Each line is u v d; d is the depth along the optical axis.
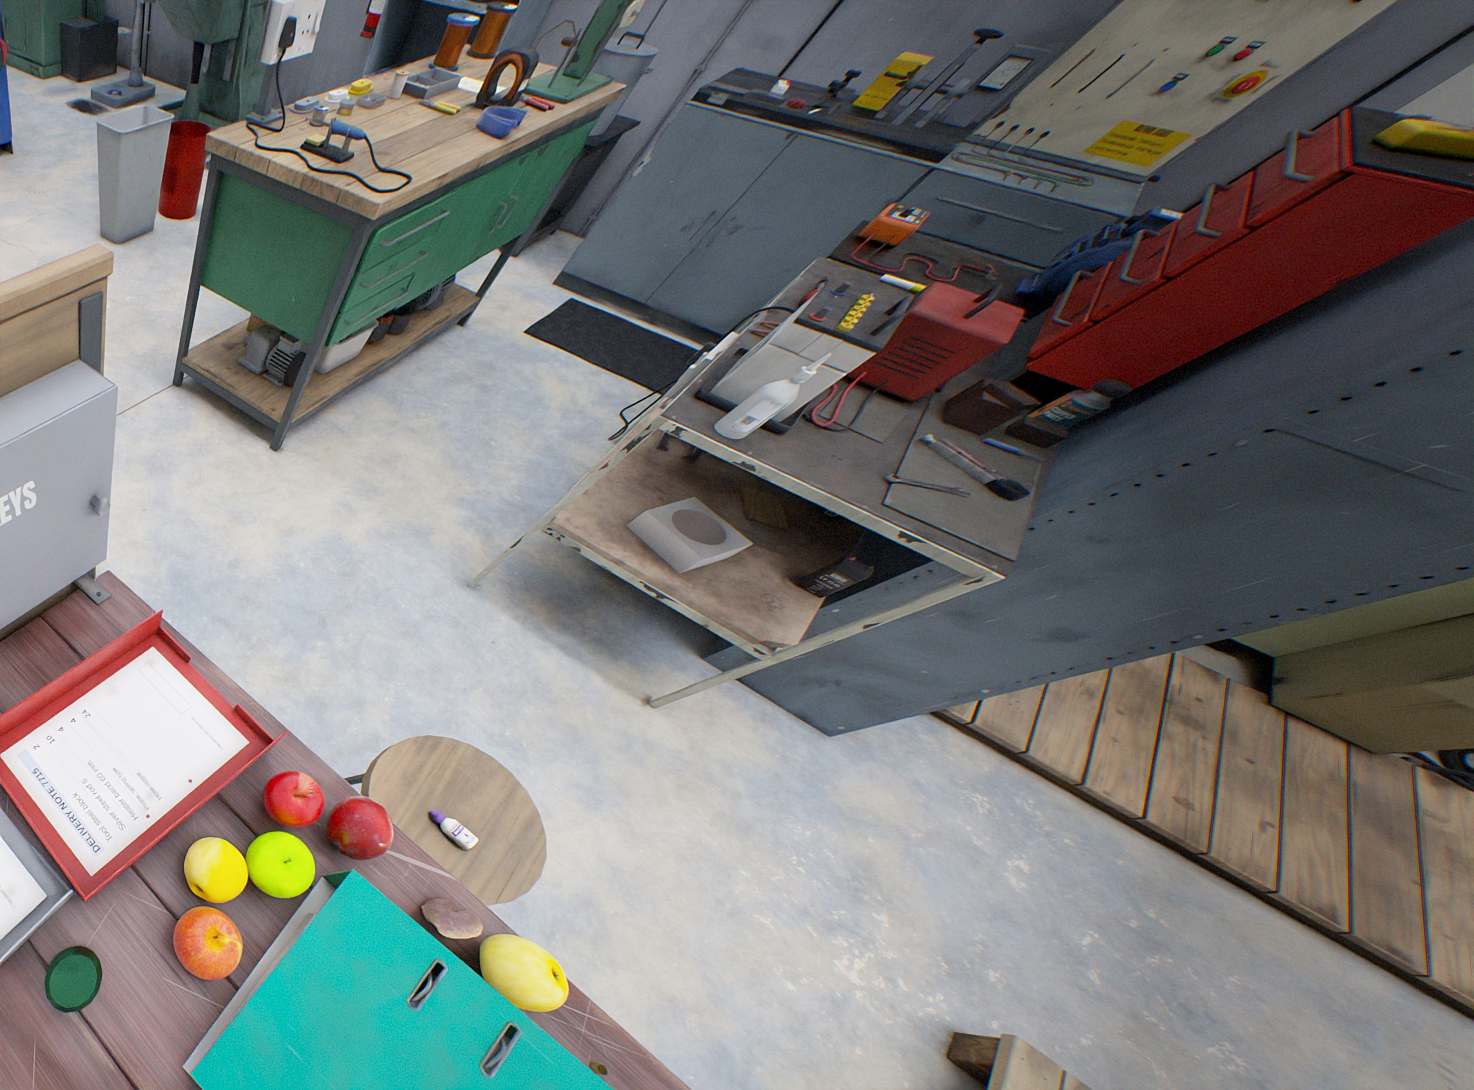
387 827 0.554
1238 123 1.860
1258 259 1.013
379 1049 0.471
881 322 1.125
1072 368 1.206
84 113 4.141
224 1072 0.476
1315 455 0.906
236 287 1.964
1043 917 1.380
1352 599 0.951
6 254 3.037
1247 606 1.025
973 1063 1.195
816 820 1.498
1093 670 1.198
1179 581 1.062
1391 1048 1.249
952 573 1.267
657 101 2.726
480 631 1.800
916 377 1.255
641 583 1.493
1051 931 1.364
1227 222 1.062
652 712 1.658
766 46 2.423
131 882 0.592
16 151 3.763
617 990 1.291
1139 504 1.047
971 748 1.609
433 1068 0.462
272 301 1.891
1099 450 1.158
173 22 3.342
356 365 2.304
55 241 3.119
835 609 1.450
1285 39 1.637
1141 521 1.055
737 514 1.593
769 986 1.298
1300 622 1.657
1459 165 0.915
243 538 1.995
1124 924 1.374
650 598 1.876
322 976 0.497
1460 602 1.478
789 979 1.306
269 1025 0.486
